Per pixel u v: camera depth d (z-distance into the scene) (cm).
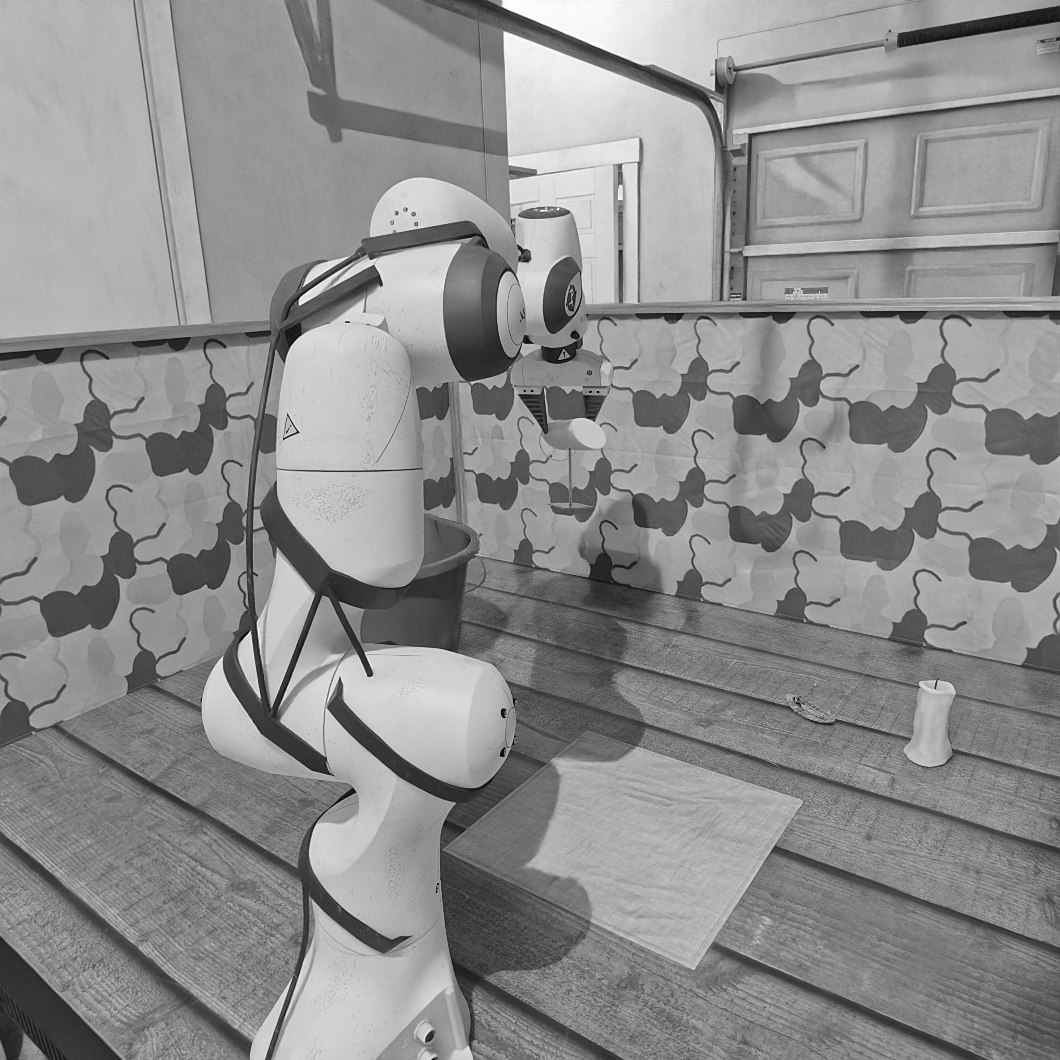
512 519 198.1
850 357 142.2
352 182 250.6
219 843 101.0
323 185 241.8
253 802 109.2
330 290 63.2
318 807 107.7
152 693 140.9
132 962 82.8
